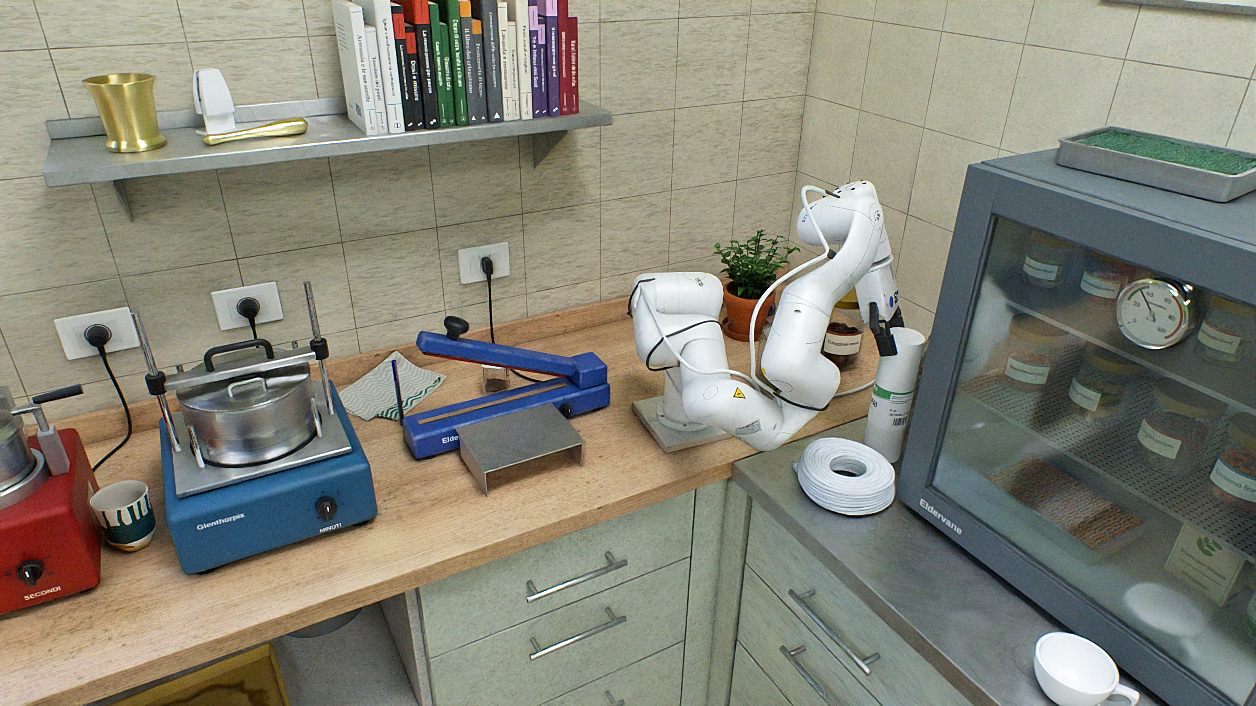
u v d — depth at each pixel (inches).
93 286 57.89
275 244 62.82
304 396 51.66
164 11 53.06
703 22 72.83
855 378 72.30
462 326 57.80
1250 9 47.17
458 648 56.54
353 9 51.31
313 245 64.29
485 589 55.30
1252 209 38.80
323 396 57.62
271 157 52.01
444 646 55.71
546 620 59.70
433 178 66.75
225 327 63.32
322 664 63.54
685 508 62.01
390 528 53.82
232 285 62.56
